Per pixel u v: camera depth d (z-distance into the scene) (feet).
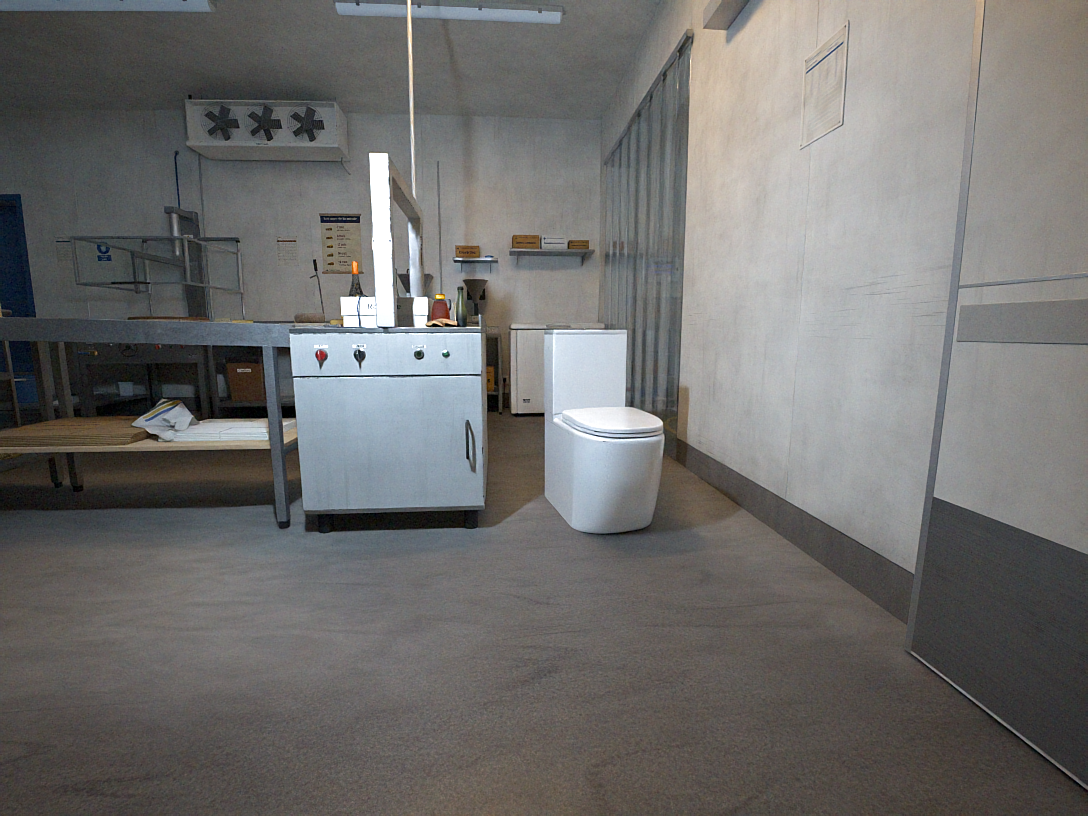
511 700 3.413
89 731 3.074
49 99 14.037
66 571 5.207
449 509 6.319
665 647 3.993
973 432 3.285
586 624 4.322
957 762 2.840
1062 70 2.669
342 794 2.686
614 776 2.807
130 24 10.721
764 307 6.518
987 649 3.178
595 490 5.984
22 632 4.103
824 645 3.987
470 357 5.984
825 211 5.251
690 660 3.828
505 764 2.892
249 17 10.638
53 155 14.924
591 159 16.355
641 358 17.486
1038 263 2.846
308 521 6.706
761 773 2.811
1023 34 2.868
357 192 15.888
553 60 12.570
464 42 11.753
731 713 3.276
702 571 5.279
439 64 12.731
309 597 4.757
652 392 16.824
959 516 3.390
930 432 3.996
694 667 3.745
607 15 10.733
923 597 3.690
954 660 3.421
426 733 3.121
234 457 10.195
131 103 14.492
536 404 15.011
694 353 8.879
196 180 15.410
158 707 3.301
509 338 15.354
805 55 5.501
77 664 3.717
